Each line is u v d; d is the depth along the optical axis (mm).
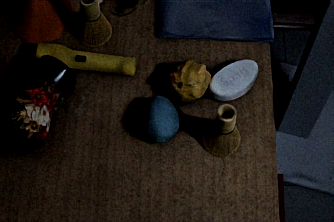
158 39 1087
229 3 1113
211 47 1080
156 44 1082
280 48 2123
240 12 1105
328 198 1898
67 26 1095
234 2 1114
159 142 1006
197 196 968
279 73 2068
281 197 1081
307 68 1589
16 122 920
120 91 1044
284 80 2057
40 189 972
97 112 1028
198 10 1107
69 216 953
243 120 1022
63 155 996
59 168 987
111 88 1046
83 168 987
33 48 1080
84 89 1046
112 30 1095
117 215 955
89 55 1034
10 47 1081
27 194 968
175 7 1100
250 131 1014
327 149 1954
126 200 965
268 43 1084
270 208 959
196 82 986
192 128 1016
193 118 1023
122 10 1112
